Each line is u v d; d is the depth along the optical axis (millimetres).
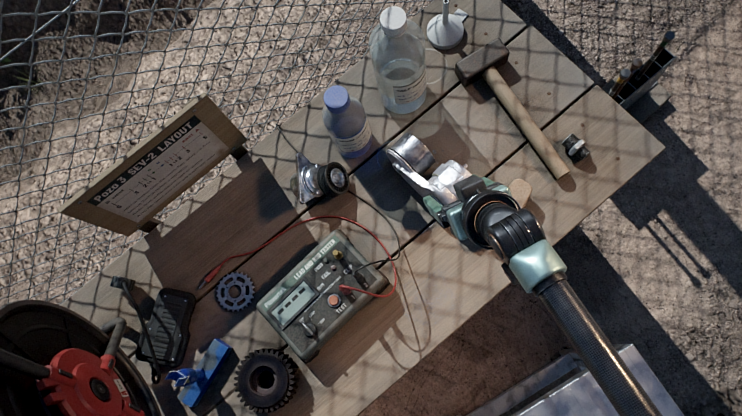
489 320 1511
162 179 922
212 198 1025
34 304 780
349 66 1647
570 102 987
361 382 915
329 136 1027
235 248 997
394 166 948
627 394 487
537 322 1495
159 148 851
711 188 1523
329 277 907
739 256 1474
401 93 930
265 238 994
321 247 921
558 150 969
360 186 996
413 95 950
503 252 562
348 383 917
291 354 940
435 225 963
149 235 1023
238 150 1036
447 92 1025
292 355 939
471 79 992
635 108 1568
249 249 993
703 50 1621
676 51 1630
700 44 1626
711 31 1631
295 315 896
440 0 1067
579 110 981
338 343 935
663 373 1428
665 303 1468
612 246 1519
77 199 815
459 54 1035
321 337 887
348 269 907
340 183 967
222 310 972
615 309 1479
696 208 1516
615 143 959
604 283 1498
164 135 835
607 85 1594
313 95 1639
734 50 1609
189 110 829
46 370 682
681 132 1571
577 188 949
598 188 944
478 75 994
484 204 633
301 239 986
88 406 710
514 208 606
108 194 855
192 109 832
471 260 941
